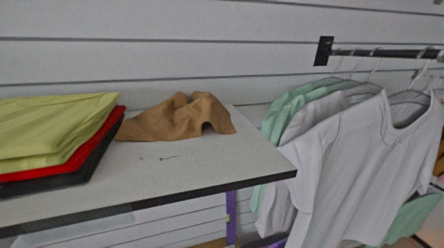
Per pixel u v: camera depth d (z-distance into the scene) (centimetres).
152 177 24.2
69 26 38.1
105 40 41.9
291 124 44.8
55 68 40.7
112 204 20.0
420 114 45.7
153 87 48.5
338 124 35.7
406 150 44.8
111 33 40.6
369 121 36.1
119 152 29.9
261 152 30.1
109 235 69.4
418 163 46.7
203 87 52.3
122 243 73.8
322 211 50.6
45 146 19.3
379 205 54.9
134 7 39.5
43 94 42.4
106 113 35.0
